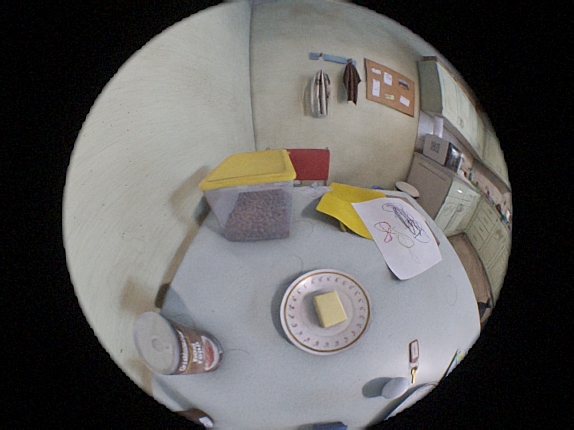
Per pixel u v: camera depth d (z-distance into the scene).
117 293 0.077
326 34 0.339
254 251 0.277
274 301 0.196
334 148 1.084
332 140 1.038
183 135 0.275
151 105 0.123
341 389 0.069
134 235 0.153
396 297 0.172
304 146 1.088
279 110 0.889
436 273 0.178
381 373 0.072
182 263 0.243
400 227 0.283
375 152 1.062
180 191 0.305
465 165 0.775
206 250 0.276
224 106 0.466
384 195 0.413
